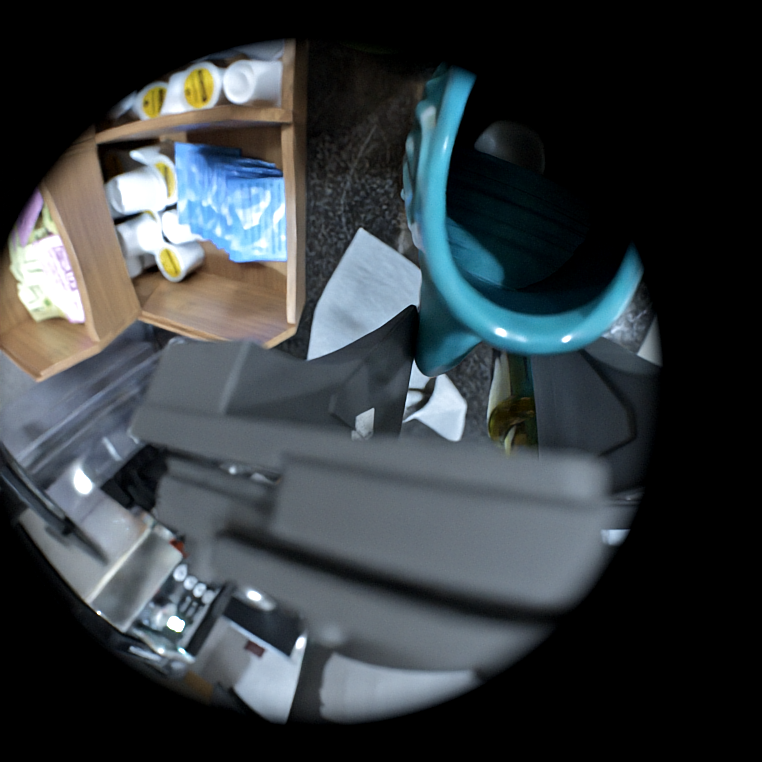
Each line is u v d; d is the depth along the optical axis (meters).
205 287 0.374
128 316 0.304
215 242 0.320
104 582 0.239
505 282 0.096
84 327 0.286
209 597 0.348
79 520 0.285
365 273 0.311
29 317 0.302
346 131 0.241
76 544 0.263
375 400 0.092
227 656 1.195
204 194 0.288
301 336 0.406
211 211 0.299
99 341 0.267
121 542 0.268
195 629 0.492
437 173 0.053
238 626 0.852
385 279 0.305
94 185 0.227
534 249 0.095
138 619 0.244
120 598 0.240
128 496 0.435
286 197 0.242
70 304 0.263
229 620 0.863
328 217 0.296
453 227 0.101
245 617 0.873
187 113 0.169
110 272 0.269
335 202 0.284
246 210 0.285
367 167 0.252
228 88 0.212
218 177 0.271
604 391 0.051
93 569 0.245
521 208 0.098
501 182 0.102
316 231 0.310
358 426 0.080
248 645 1.075
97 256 0.249
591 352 0.061
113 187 0.273
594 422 0.056
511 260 0.096
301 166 0.253
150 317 0.322
